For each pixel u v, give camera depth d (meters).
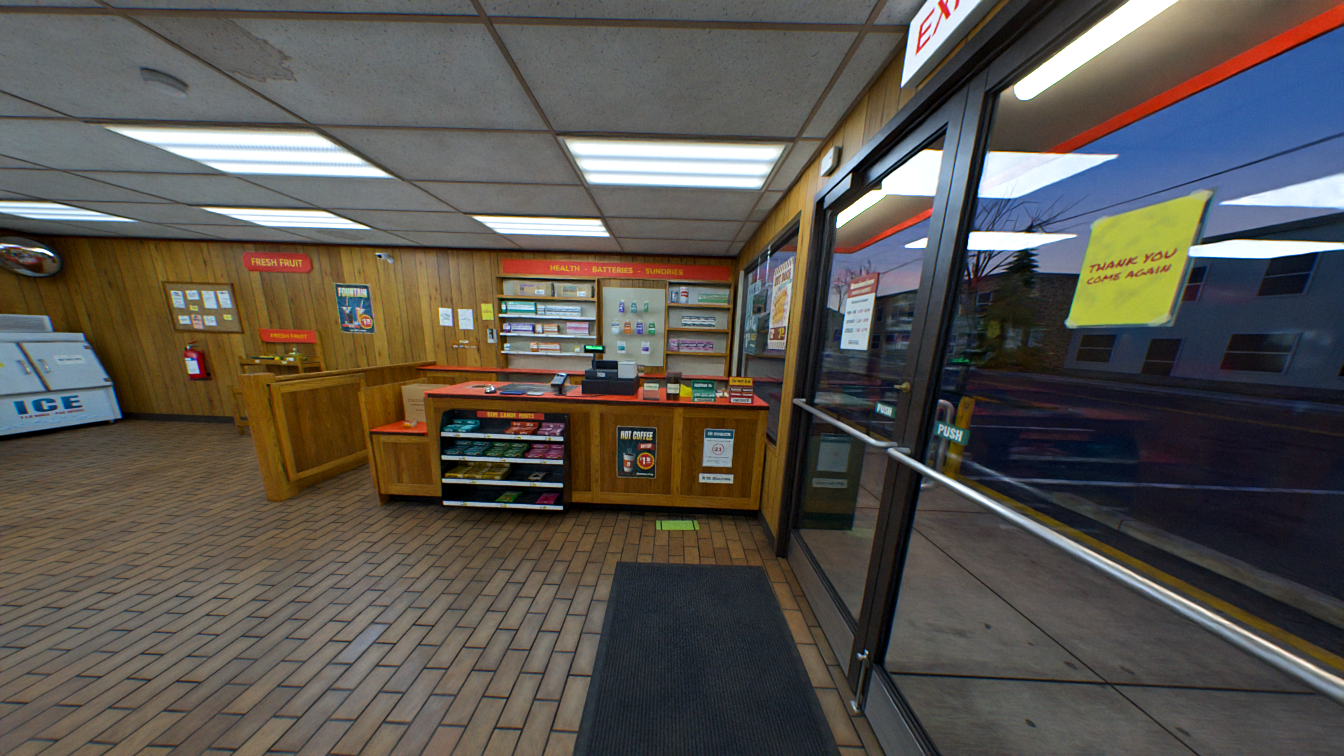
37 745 1.113
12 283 4.084
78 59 1.317
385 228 3.448
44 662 1.378
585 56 1.216
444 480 2.413
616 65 1.252
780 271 2.575
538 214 2.869
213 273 4.275
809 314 1.892
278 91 1.457
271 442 2.604
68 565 1.917
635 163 1.945
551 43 1.166
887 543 1.179
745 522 2.617
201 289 4.307
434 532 2.348
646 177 2.113
